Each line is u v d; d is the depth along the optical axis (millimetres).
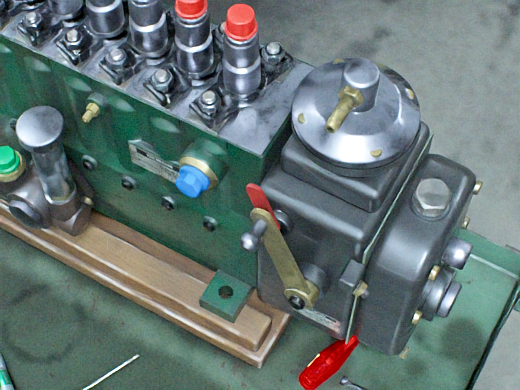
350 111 581
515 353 1606
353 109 578
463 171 652
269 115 634
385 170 589
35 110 667
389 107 584
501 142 1819
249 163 631
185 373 791
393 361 794
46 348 802
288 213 629
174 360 796
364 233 612
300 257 669
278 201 627
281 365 794
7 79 709
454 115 1851
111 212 798
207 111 621
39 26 657
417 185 642
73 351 800
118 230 834
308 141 583
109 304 822
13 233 847
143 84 636
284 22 1968
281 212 631
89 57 658
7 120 764
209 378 788
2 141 804
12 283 832
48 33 664
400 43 1940
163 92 638
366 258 627
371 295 659
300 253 665
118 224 837
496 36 1950
